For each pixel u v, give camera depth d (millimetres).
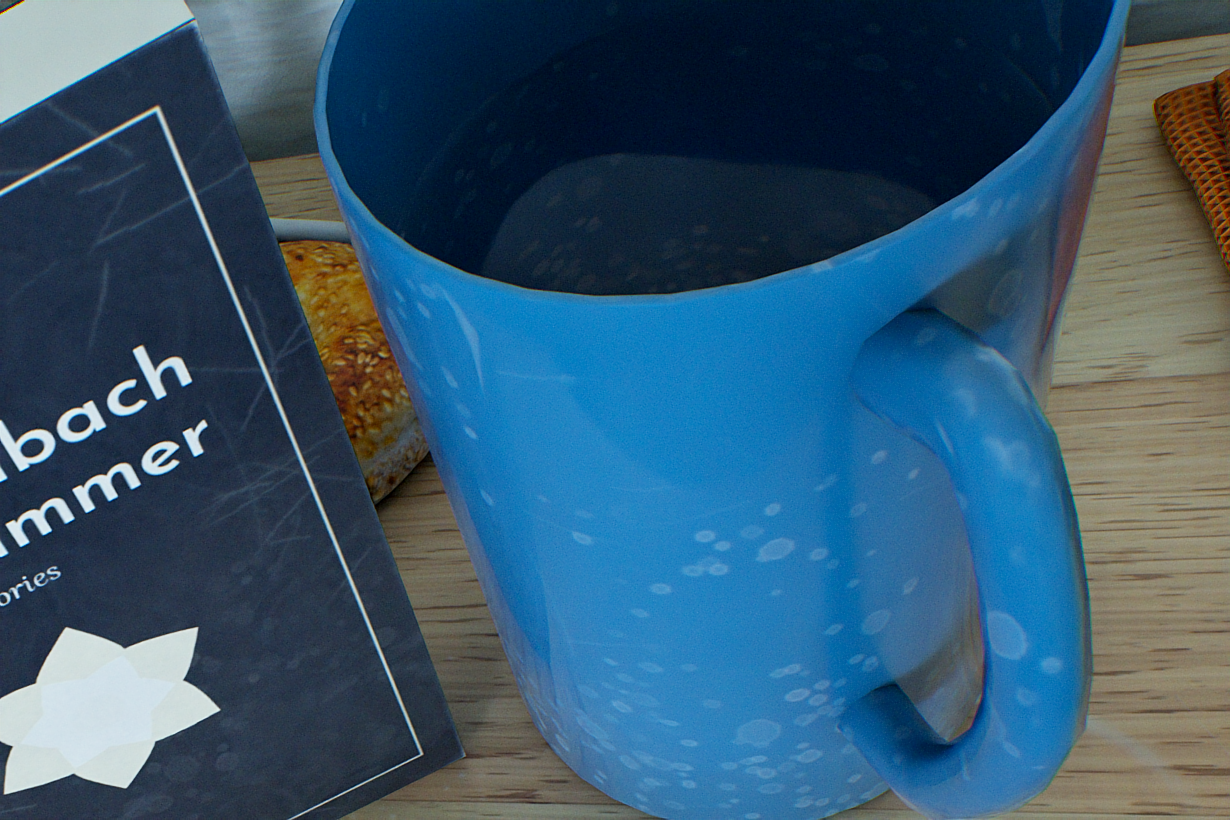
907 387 218
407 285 246
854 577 274
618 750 341
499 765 382
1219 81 390
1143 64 419
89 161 235
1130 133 410
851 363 229
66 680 319
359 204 247
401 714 364
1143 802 331
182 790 359
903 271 216
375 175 287
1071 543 213
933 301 224
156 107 232
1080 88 214
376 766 376
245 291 261
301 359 276
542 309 228
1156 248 392
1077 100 213
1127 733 339
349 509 308
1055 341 262
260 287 262
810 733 316
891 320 224
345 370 414
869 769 334
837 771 331
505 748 384
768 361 227
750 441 241
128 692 328
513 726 386
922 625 295
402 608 335
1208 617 345
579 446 252
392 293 254
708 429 240
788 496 253
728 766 328
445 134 305
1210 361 373
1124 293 389
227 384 275
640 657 301
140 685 327
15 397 263
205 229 250
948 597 293
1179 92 399
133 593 306
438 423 279
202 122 236
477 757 385
